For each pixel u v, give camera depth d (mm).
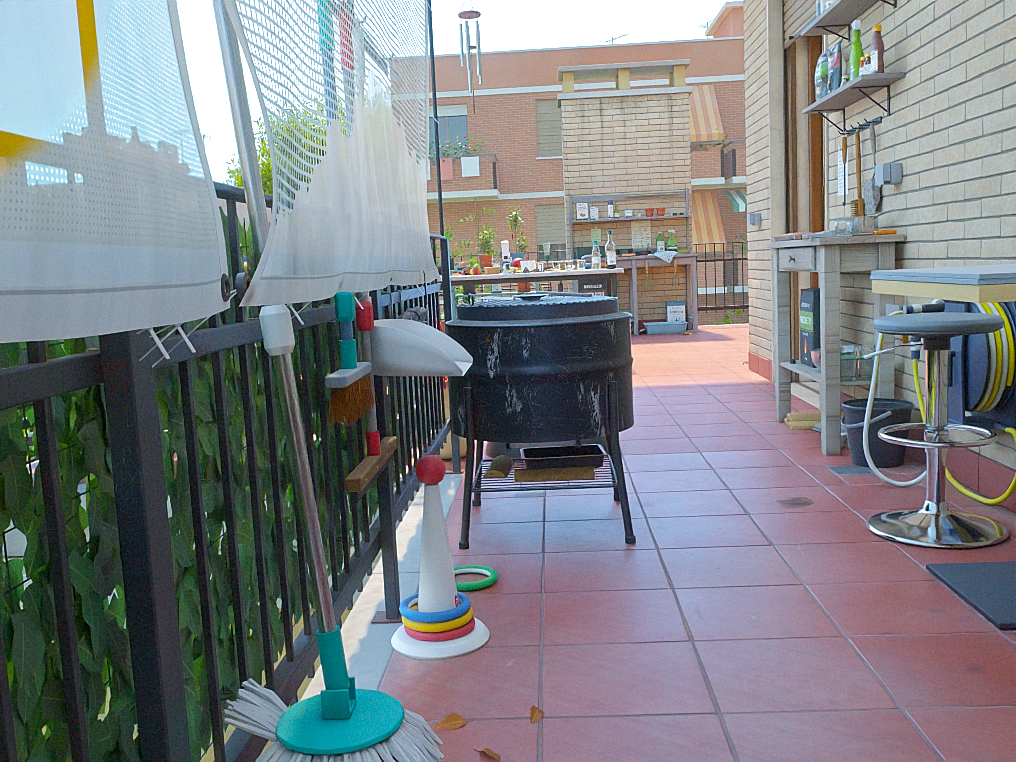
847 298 4440
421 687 1884
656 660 1957
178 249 738
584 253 10154
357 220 1395
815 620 2126
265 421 1470
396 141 1912
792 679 1840
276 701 1222
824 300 3736
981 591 2204
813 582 2369
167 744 930
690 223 10392
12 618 771
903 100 3650
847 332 4465
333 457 1900
